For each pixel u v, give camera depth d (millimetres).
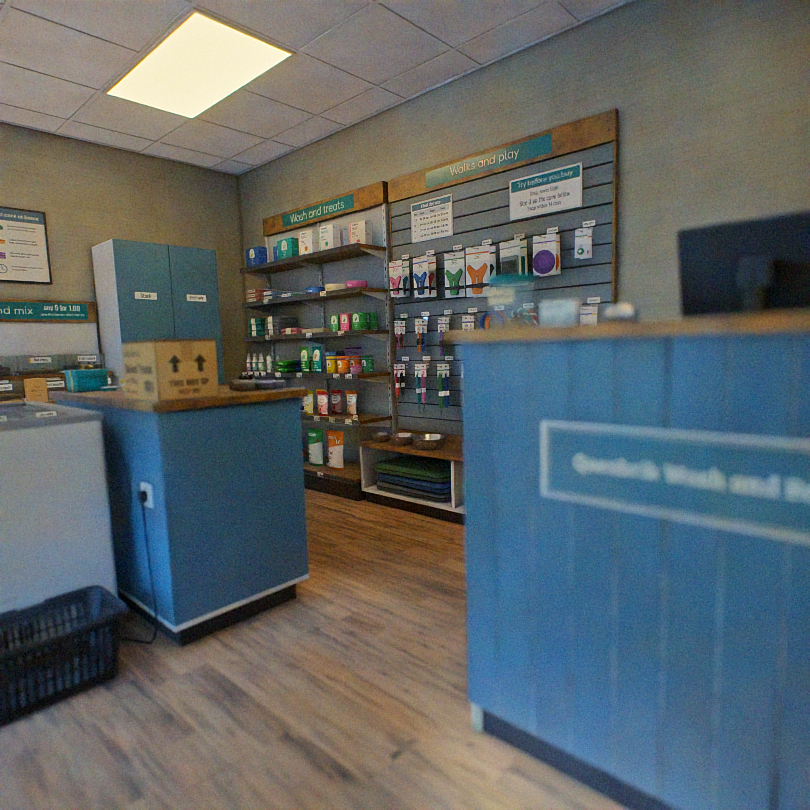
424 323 3702
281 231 4665
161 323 4247
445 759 1422
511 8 2715
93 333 4299
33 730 1581
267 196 4872
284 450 2251
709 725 1074
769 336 941
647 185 2718
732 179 2472
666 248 2688
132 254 4065
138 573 2134
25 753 1490
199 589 2010
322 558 2806
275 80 3368
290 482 2281
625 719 1191
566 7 2721
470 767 1392
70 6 2593
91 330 4287
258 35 2872
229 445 2068
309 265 4315
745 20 2379
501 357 1311
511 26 2870
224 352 5147
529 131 3114
